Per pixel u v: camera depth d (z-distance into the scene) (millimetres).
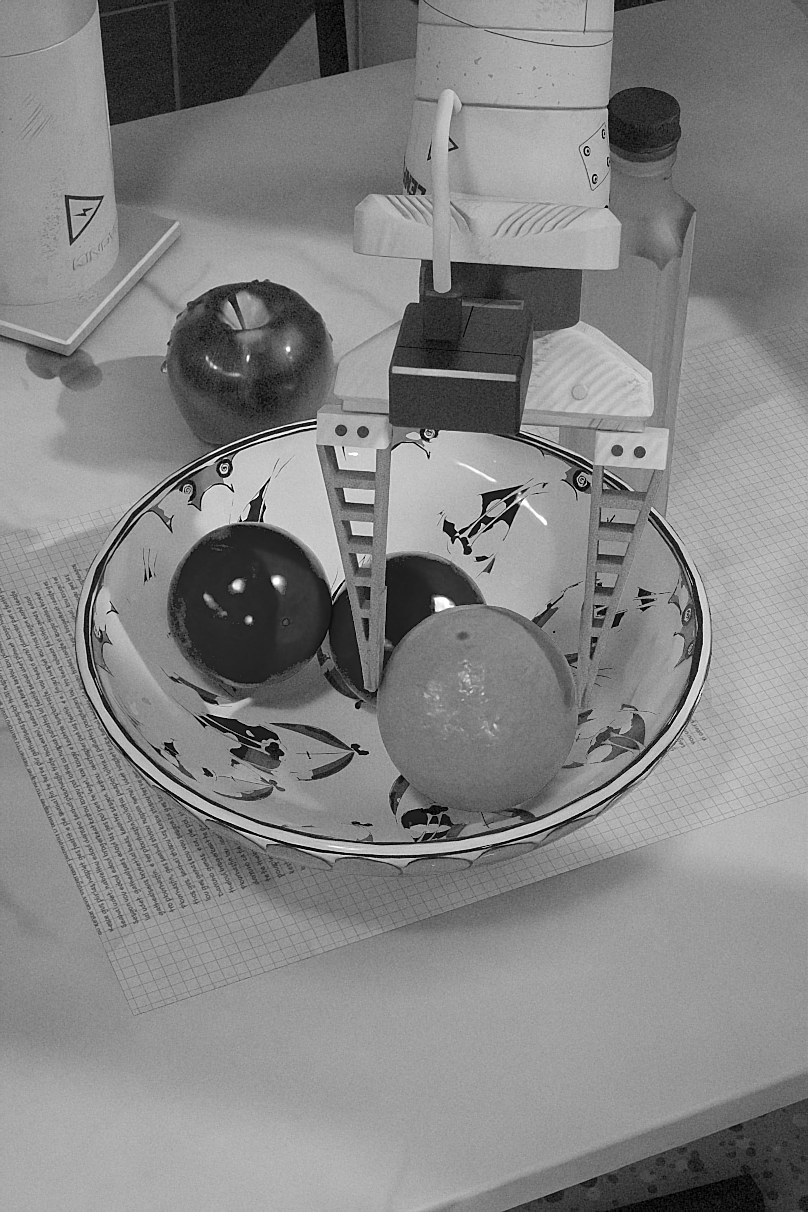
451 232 855
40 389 1229
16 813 1033
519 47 876
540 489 1084
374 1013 961
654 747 953
